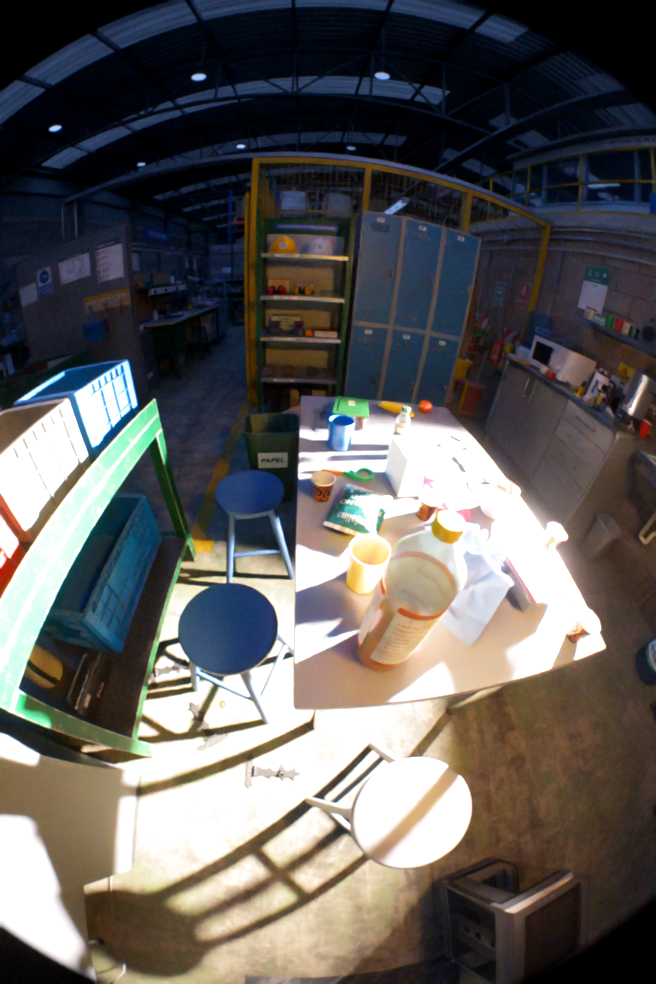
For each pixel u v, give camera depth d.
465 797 0.437
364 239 1.550
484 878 0.388
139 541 1.127
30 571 0.419
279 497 1.211
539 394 1.814
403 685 0.427
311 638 0.489
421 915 0.318
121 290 1.994
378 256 1.629
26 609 0.394
